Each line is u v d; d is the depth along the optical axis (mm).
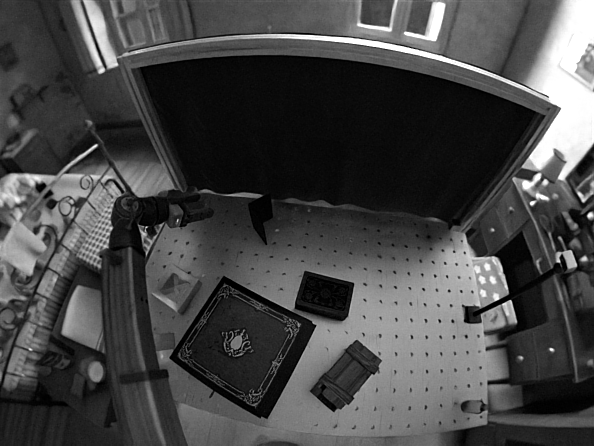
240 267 765
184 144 775
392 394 519
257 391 455
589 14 433
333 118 626
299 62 512
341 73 515
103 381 633
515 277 1284
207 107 640
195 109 650
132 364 281
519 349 771
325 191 881
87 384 613
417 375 543
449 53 1487
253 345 515
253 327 542
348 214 885
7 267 860
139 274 388
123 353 288
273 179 841
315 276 681
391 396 516
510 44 1213
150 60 476
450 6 1213
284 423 489
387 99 544
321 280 675
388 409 495
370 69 483
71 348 686
